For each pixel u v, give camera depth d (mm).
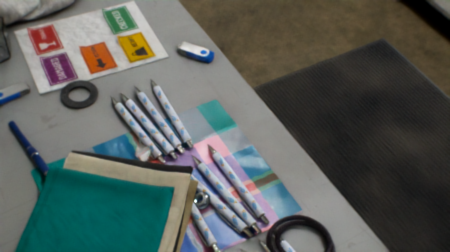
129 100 844
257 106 861
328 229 734
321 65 2043
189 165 788
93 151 798
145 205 725
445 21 2175
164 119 838
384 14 2239
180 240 711
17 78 881
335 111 1910
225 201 754
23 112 839
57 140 809
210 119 840
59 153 795
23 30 945
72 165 756
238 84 888
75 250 684
